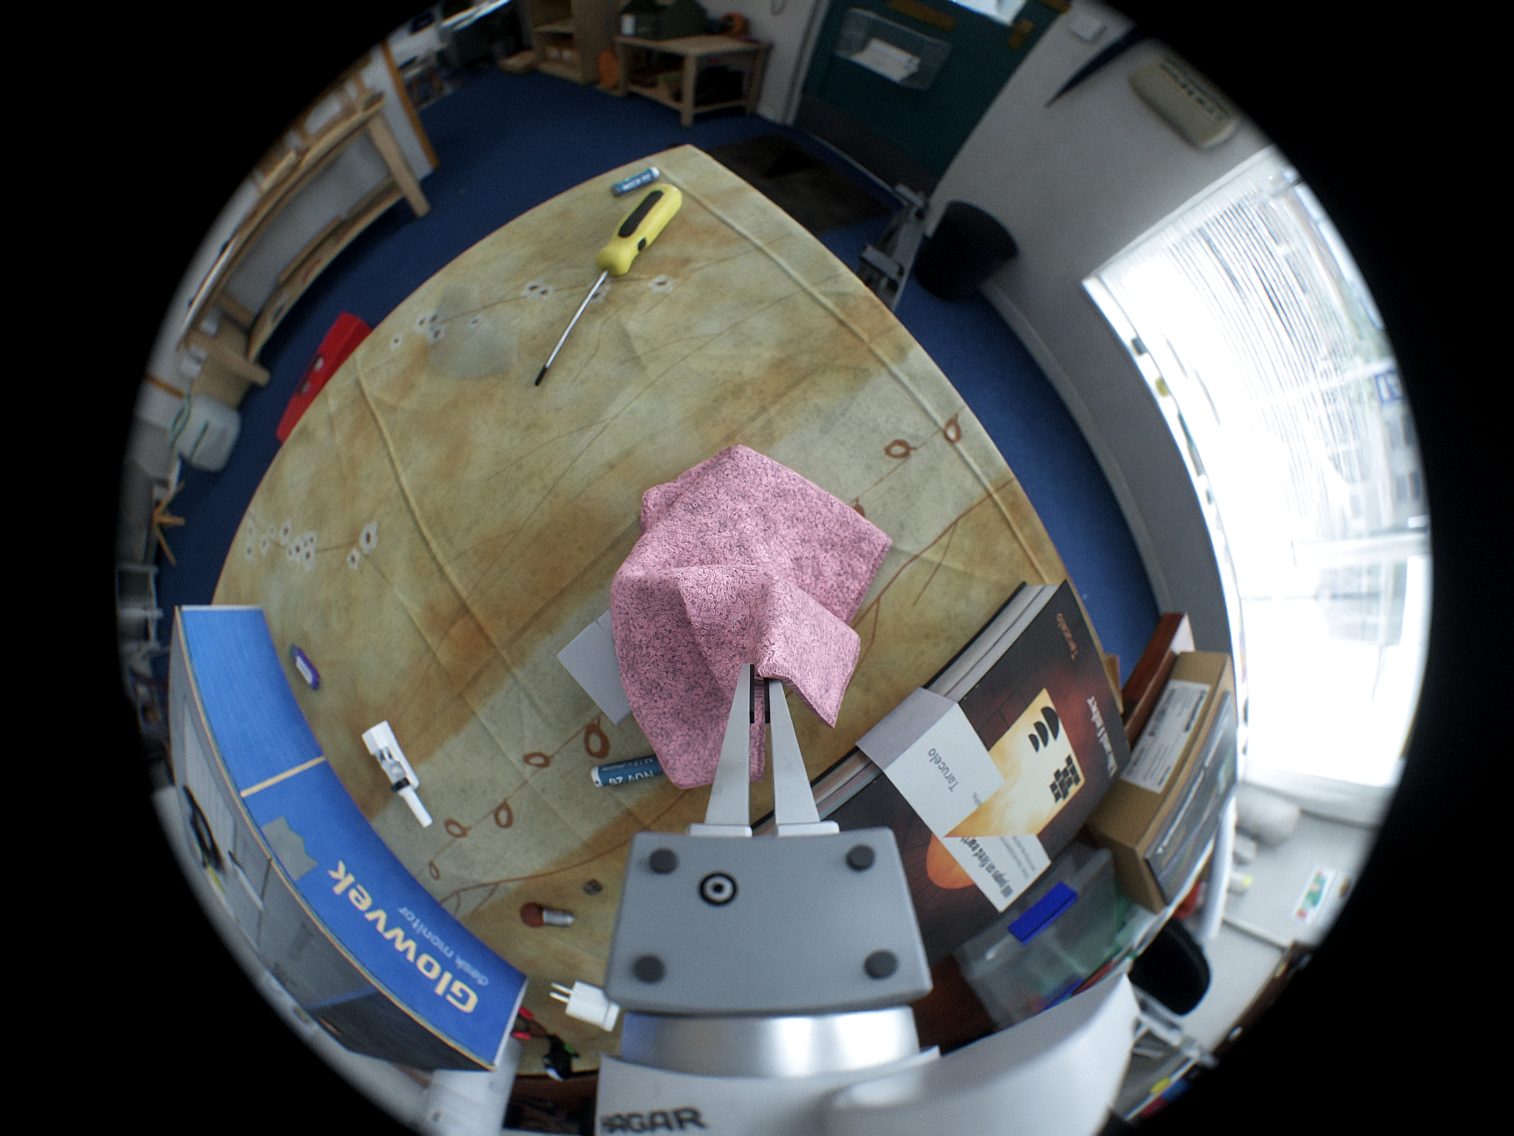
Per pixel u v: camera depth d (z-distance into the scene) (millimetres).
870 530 269
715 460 252
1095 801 253
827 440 277
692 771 235
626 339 258
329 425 206
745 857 75
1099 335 915
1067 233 737
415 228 840
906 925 58
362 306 806
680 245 267
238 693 113
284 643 189
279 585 190
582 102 971
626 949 53
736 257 273
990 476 296
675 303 264
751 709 160
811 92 889
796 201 1085
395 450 224
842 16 420
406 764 211
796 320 278
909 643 280
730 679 201
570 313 251
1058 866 293
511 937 216
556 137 951
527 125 921
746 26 585
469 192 884
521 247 243
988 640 273
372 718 210
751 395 270
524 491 243
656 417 259
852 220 1123
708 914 62
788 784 122
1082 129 382
